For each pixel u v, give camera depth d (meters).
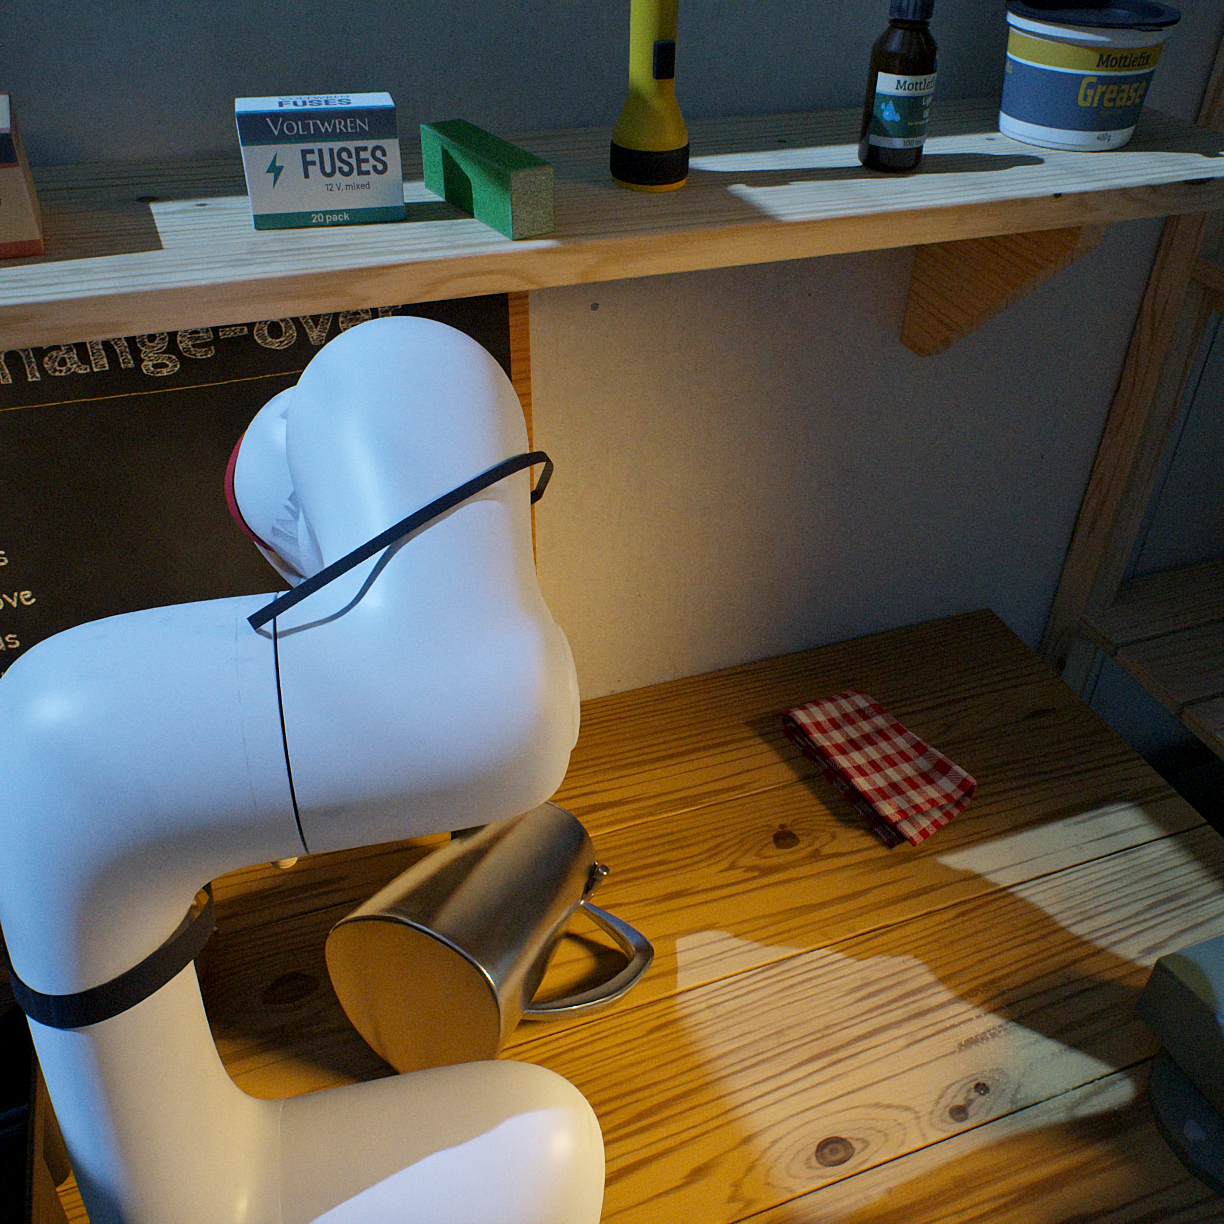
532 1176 0.412
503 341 0.801
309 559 0.473
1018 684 1.066
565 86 0.728
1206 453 1.153
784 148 0.717
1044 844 0.911
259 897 0.848
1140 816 0.938
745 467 0.952
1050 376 1.018
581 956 0.815
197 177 0.639
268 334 0.739
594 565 0.953
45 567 0.773
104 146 0.655
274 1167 0.403
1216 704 1.051
